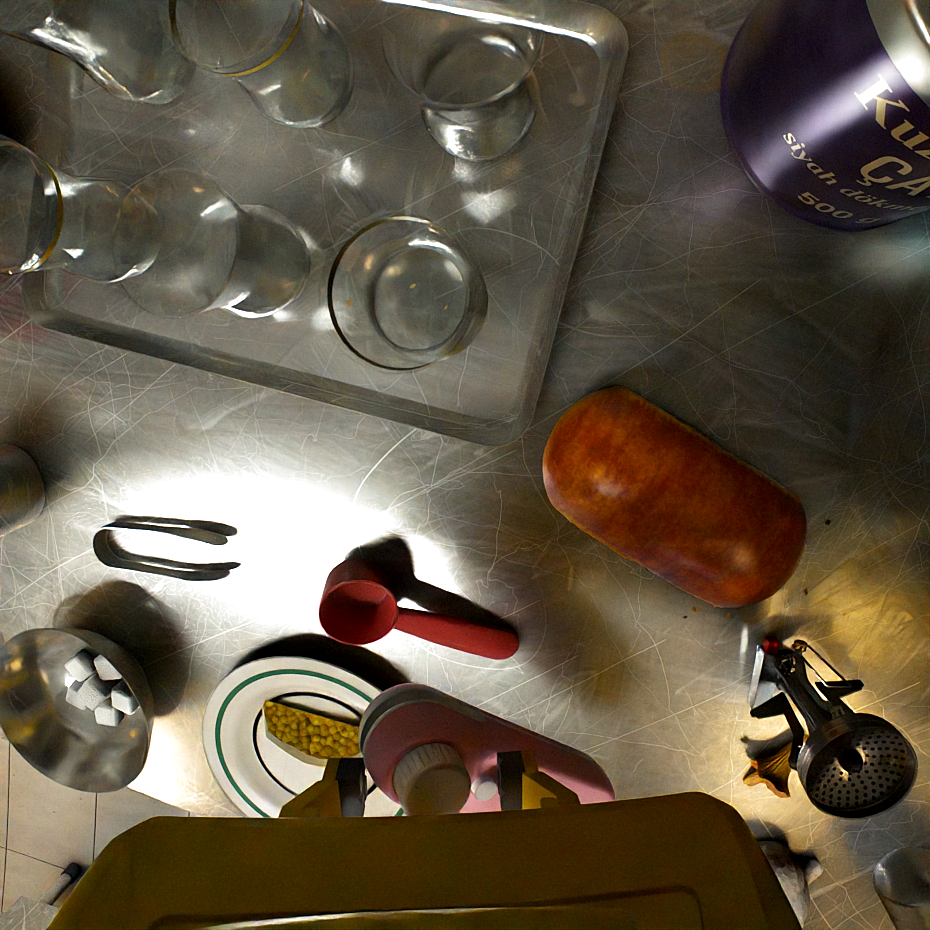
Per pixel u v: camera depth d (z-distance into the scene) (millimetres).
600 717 324
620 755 328
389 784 202
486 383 294
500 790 213
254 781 347
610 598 309
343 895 141
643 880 144
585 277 280
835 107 176
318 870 149
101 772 337
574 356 288
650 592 307
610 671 318
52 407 325
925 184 182
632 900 140
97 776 335
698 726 319
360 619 316
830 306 269
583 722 326
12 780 1552
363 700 322
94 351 315
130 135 288
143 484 327
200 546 330
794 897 306
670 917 134
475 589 317
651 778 329
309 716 331
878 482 282
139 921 132
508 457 301
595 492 249
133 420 320
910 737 307
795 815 324
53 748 340
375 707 225
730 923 129
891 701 304
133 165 291
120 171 292
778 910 131
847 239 262
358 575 291
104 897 135
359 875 148
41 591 352
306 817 181
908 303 264
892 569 290
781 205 259
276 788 351
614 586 308
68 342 316
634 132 264
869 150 179
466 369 293
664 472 240
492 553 312
